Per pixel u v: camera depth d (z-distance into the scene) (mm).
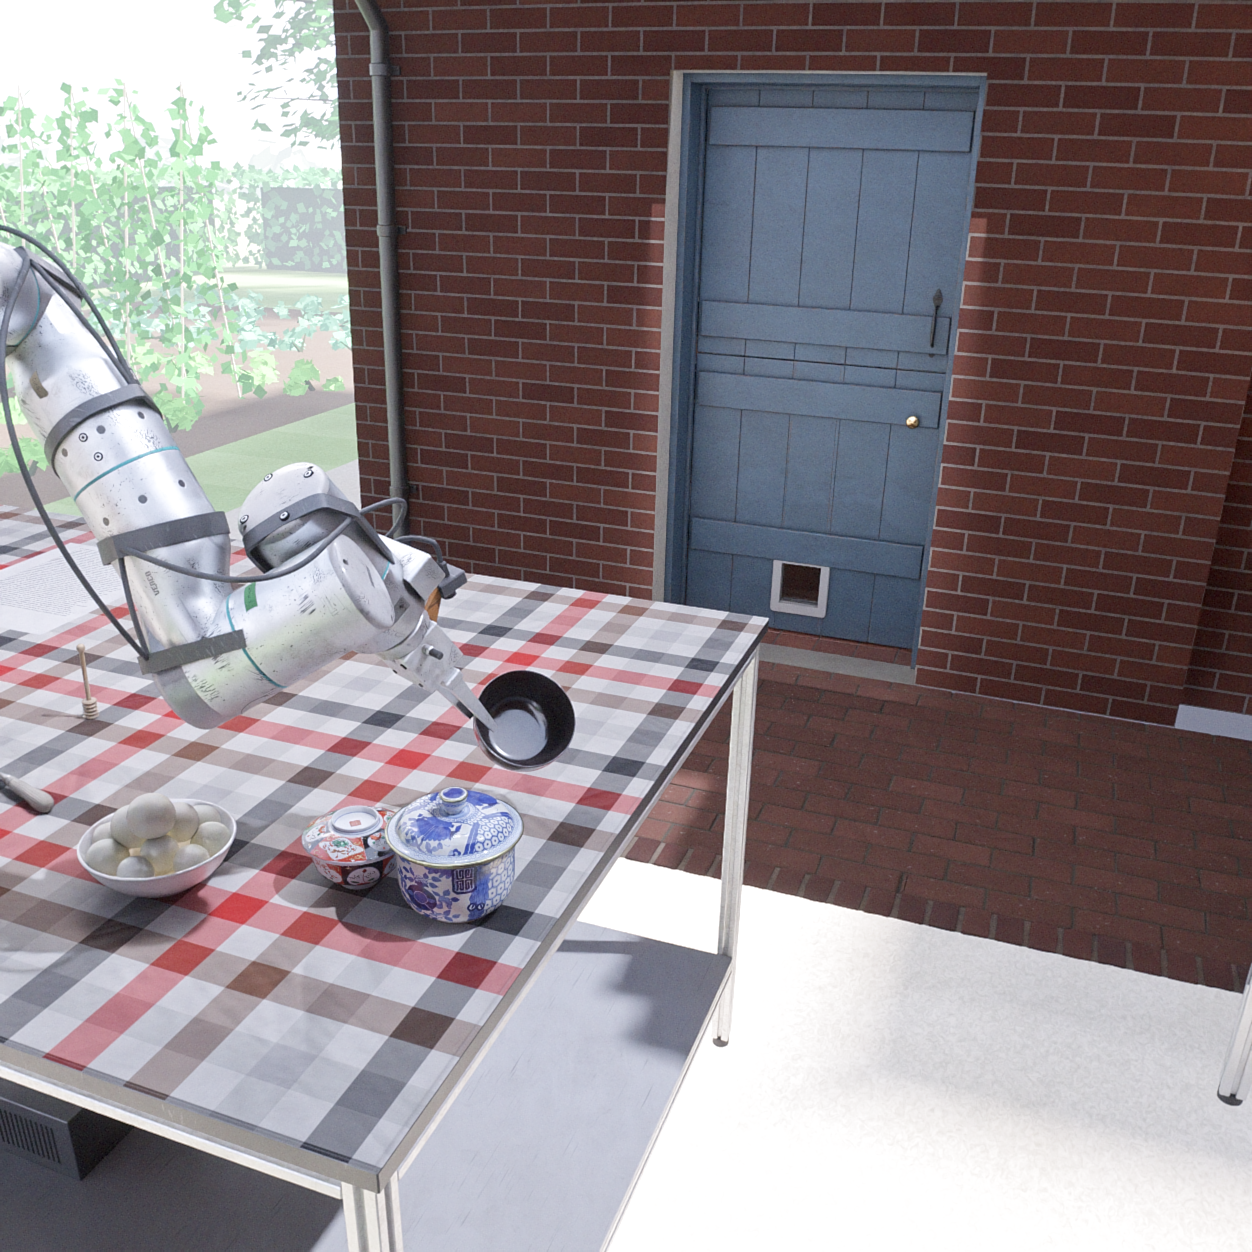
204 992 1114
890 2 3569
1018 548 4020
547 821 1417
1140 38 3372
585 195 4115
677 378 4379
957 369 3885
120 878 1194
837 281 4226
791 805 3506
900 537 4476
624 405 4341
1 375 929
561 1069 1989
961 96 3874
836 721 4037
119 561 1026
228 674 1045
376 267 4495
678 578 4770
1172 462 3751
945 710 4137
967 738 3936
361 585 1042
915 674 4311
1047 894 3104
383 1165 929
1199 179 3447
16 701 1682
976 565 4092
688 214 4183
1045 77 3495
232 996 1110
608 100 3971
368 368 4662
